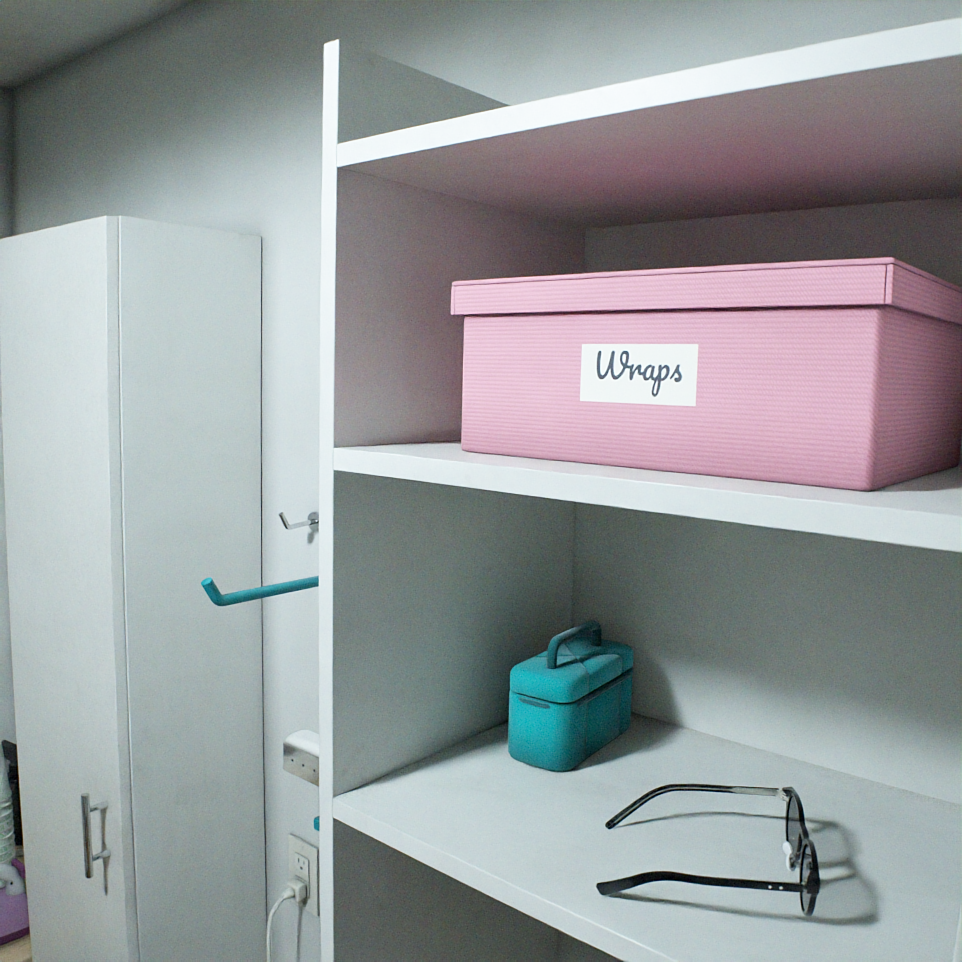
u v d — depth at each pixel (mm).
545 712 812
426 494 813
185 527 1289
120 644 1227
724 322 564
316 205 1261
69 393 1253
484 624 895
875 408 510
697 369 578
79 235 1205
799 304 526
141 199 1563
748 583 876
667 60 899
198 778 1342
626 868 656
